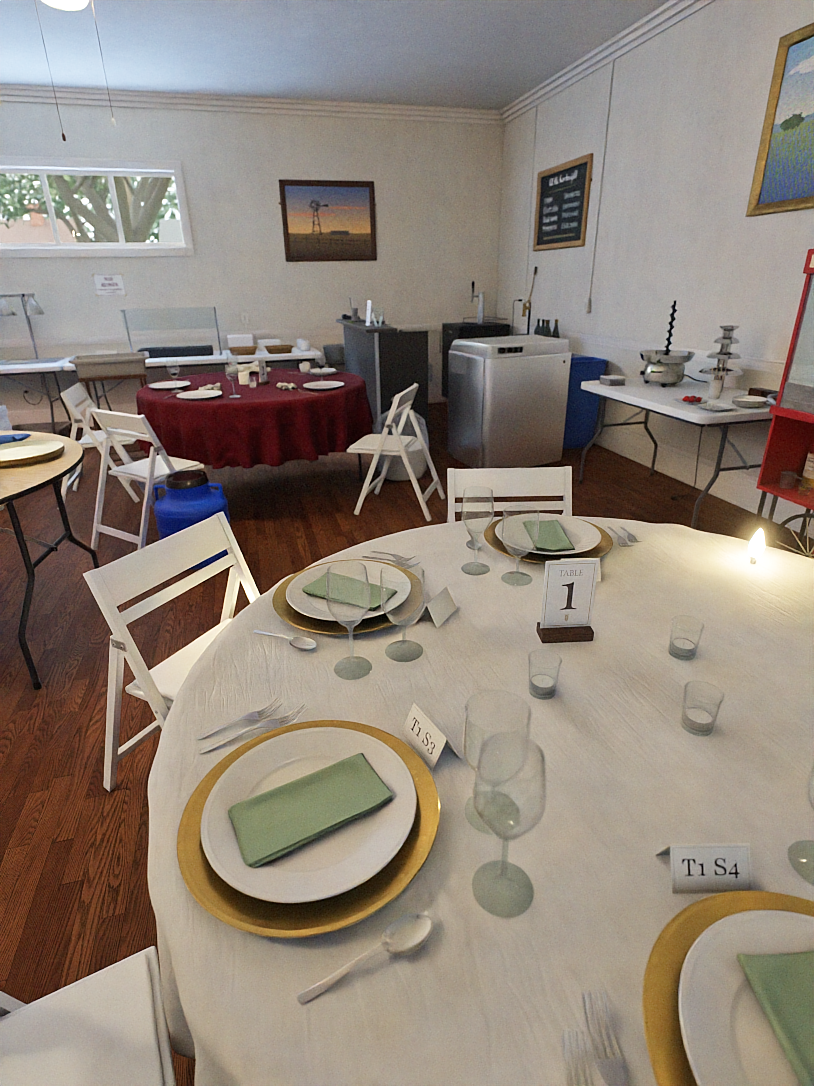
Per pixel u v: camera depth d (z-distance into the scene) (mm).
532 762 849
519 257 6417
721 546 1506
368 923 640
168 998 776
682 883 664
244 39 4319
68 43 4330
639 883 676
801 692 980
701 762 843
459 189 6514
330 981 582
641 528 1621
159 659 2406
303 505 4043
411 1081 511
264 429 3504
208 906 642
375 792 773
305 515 3869
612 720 926
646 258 4469
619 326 4885
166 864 702
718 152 3711
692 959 572
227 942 618
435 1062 524
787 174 3267
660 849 716
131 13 3873
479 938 623
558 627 1135
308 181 6076
